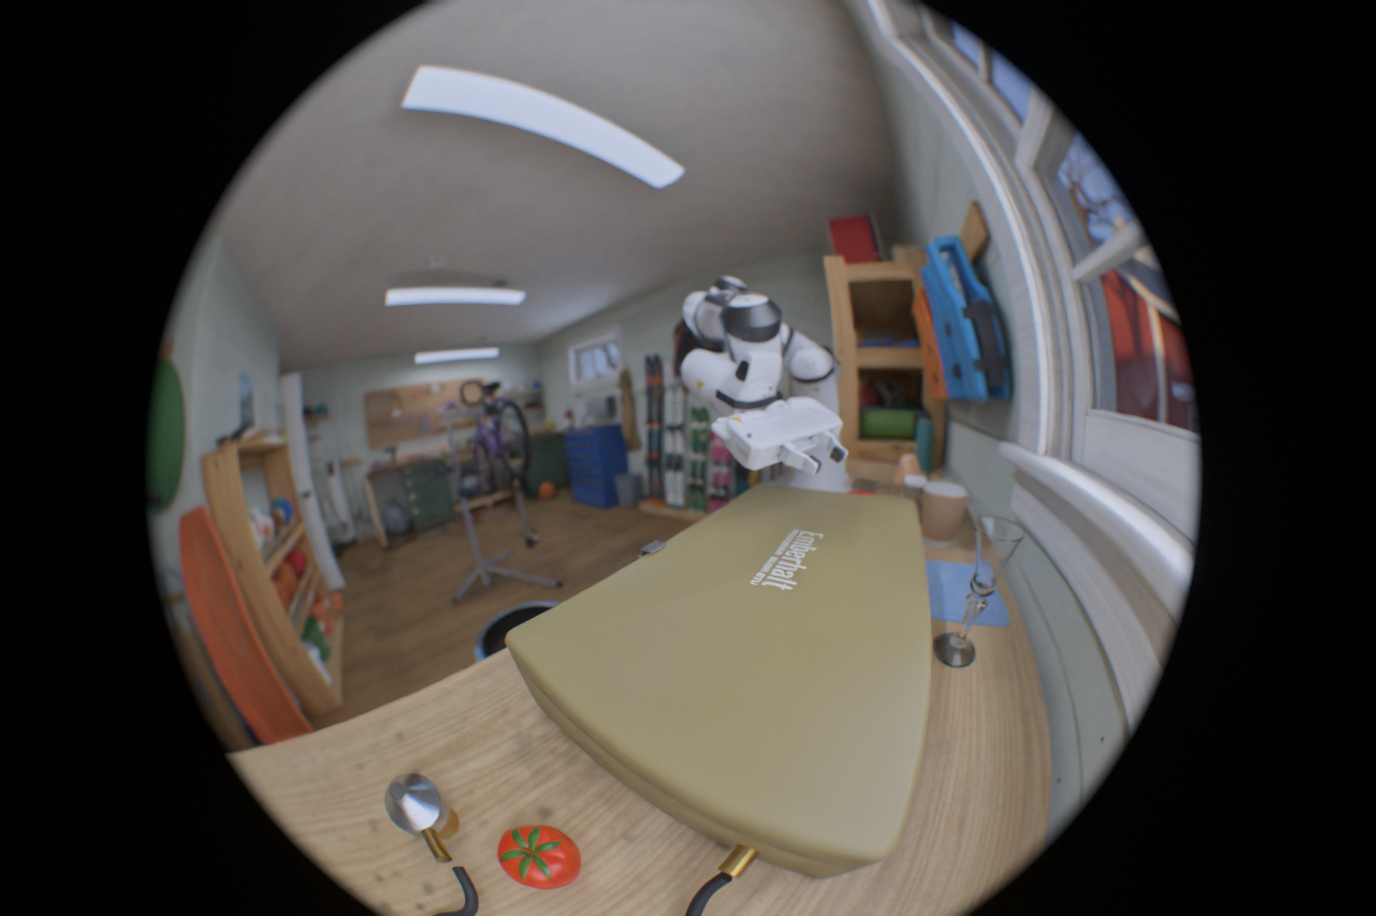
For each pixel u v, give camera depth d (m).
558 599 1.868
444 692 0.232
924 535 0.463
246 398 0.496
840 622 0.209
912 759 0.079
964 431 0.685
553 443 4.515
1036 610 0.184
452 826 0.080
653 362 3.222
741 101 0.576
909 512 0.386
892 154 0.645
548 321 3.582
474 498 3.839
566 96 0.488
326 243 0.571
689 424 3.161
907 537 0.317
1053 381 0.187
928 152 0.309
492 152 0.679
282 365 1.319
